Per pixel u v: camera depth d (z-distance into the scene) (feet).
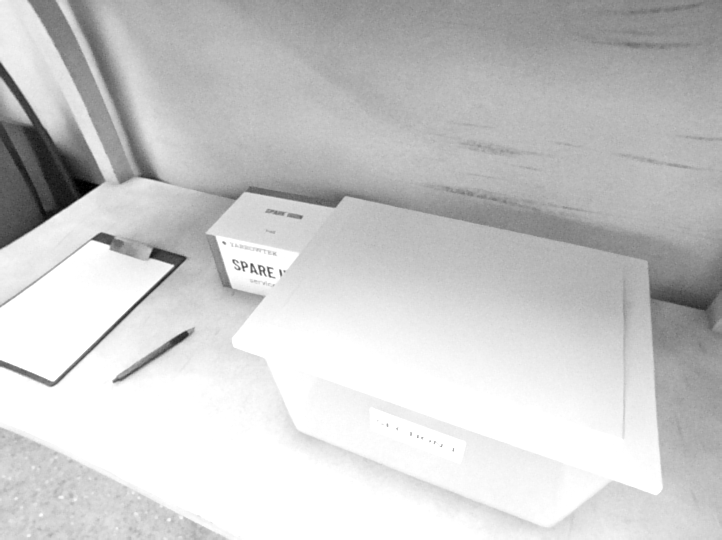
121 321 2.476
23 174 3.818
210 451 1.921
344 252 1.796
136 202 3.339
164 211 3.243
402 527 1.685
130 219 3.182
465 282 1.653
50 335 2.397
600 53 1.991
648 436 1.214
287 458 1.891
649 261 2.536
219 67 2.822
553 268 1.697
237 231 2.395
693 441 1.901
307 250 1.826
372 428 1.630
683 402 2.033
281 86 2.738
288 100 2.783
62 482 2.493
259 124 2.990
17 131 3.671
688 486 1.773
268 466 1.868
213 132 3.195
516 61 2.146
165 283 2.691
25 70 3.548
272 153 3.107
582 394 1.303
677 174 2.187
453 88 2.346
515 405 1.284
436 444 1.515
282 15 2.447
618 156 2.241
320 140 2.882
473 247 1.798
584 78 2.079
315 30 2.431
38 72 3.504
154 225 3.122
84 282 2.697
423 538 1.656
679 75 1.941
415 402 1.312
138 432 1.990
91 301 2.578
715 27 1.827
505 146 2.438
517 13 2.016
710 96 1.953
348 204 2.060
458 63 2.256
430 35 2.222
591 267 1.696
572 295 1.593
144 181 3.556
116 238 2.929
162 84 3.091
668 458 1.849
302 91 2.705
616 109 2.109
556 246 1.805
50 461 2.583
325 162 2.978
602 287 1.618
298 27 2.456
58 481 2.499
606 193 2.386
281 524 1.702
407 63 2.355
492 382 1.341
